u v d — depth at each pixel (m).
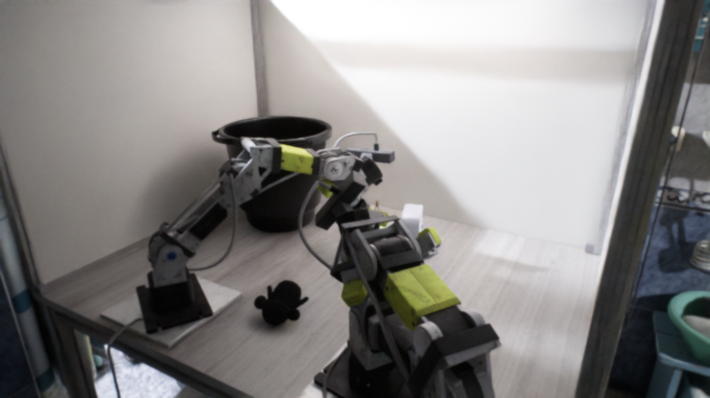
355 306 0.743
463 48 1.258
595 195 1.216
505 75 1.228
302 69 1.523
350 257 0.710
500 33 1.202
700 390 1.517
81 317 0.995
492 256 1.233
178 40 1.302
